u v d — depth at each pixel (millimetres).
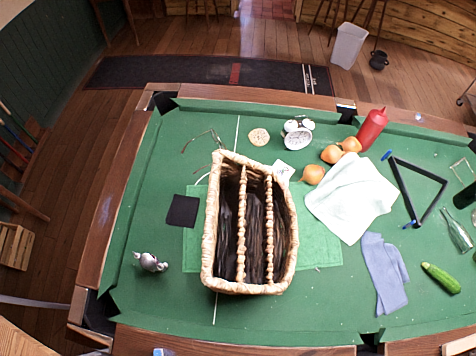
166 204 846
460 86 2579
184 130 1009
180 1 2853
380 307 670
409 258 754
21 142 1567
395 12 2572
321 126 1038
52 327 1201
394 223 821
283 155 957
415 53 2860
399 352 565
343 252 772
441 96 2410
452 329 583
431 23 2541
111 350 568
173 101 1068
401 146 1002
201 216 825
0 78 1310
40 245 1471
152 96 1058
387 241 788
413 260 750
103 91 2252
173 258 755
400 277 714
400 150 990
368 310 673
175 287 709
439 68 2737
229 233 785
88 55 2379
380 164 949
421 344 569
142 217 819
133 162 882
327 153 899
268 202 690
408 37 2846
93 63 2507
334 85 2342
